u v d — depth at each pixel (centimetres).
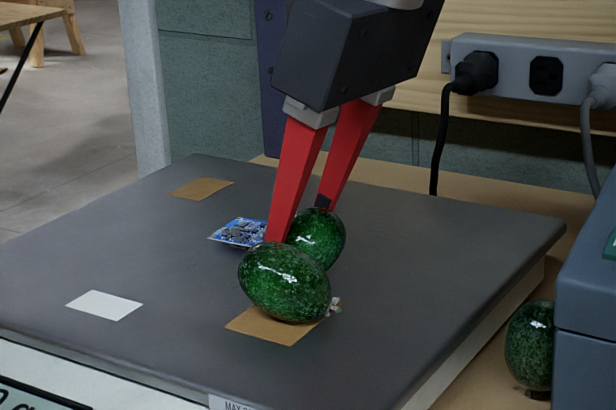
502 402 63.3
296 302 59.4
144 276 68.7
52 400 59.0
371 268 68.3
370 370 56.2
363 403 53.2
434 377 60.9
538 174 99.2
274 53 103.2
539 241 71.4
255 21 103.4
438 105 96.9
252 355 58.3
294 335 60.2
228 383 55.6
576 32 87.2
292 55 55.3
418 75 96.9
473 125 101.2
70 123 430.3
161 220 77.9
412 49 62.2
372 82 59.4
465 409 62.7
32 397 59.4
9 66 530.8
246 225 74.3
